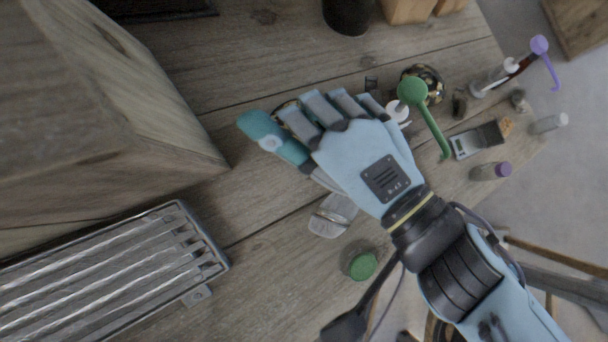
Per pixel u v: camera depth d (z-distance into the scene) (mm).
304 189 496
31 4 189
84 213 301
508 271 272
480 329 235
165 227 372
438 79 643
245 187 448
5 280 296
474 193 718
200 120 433
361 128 228
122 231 350
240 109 466
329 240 502
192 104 432
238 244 428
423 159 651
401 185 246
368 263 398
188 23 450
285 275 454
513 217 1831
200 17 458
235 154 449
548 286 671
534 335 245
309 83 539
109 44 295
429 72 620
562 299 1938
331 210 461
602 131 2805
